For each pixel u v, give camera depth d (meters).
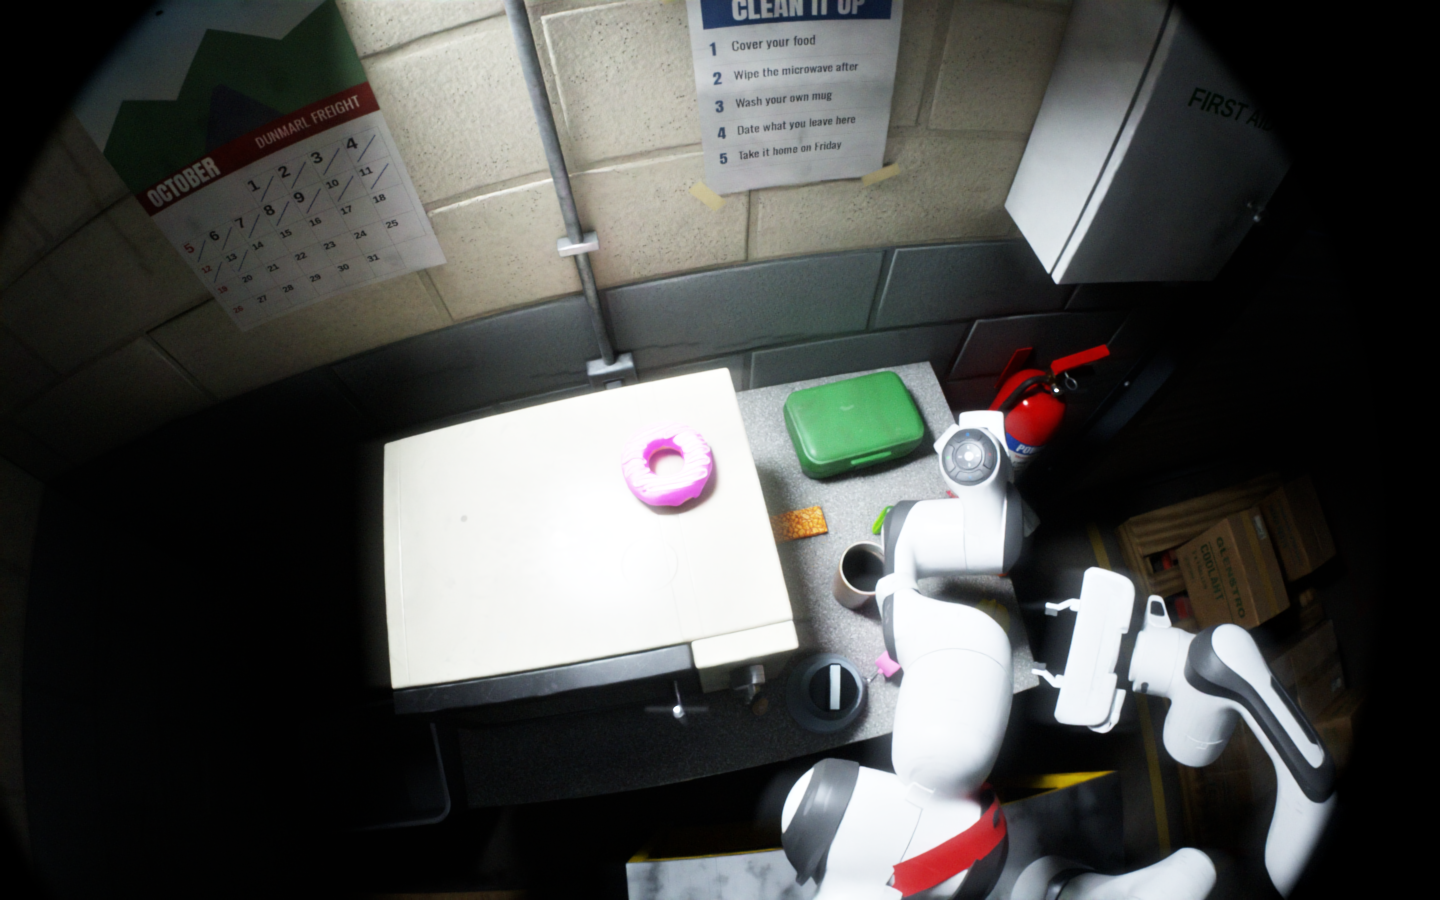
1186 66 0.335
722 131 0.596
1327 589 1.630
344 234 0.613
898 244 0.804
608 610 0.702
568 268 0.760
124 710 0.947
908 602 0.632
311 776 1.314
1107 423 1.434
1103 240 0.594
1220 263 0.628
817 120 0.591
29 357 0.560
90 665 0.878
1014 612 0.920
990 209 0.743
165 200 0.472
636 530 0.733
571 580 0.718
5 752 0.584
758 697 0.914
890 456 1.003
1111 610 0.664
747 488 0.740
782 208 0.721
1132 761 1.570
